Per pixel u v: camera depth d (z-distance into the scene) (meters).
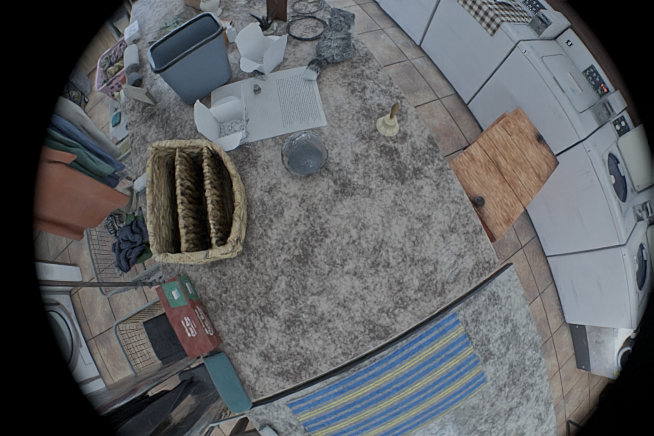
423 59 2.124
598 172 1.099
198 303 0.816
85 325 1.514
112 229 1.162
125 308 1.604
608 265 1.205
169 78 0.733
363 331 0.872
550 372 1.755
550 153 1.320
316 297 0.880
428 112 2.027
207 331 0.765
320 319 0.869
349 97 1.001
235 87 0.980
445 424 0.823
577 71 1.208
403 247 0.926
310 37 1.046
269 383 0.818
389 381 0.841
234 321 0.845
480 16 1.310
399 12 2.003
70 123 0.545
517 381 0.866
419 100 2.039
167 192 0.741
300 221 0.915
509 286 0.928
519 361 0.881
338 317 0.875
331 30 0.910
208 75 0.862
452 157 1.978
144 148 0.913
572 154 1.258
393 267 0.913
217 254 0.721
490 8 1.201
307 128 0.969
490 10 1.203
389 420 0.814
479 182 1.240
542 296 1.861
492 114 1.808
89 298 1.567
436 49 1.946
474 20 1.387
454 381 0.852
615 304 1.170
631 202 1.090
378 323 0.880
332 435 0.790
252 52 0.949
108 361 1.492
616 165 1.226
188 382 0.771
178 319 0.736
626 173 1.144
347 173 0.952
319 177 0.943
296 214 0.918
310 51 1.031
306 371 0.836
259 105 0.972
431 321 0.894
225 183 0.891
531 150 1.306
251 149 0.942
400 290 0.902
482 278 0.929
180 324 0.733
